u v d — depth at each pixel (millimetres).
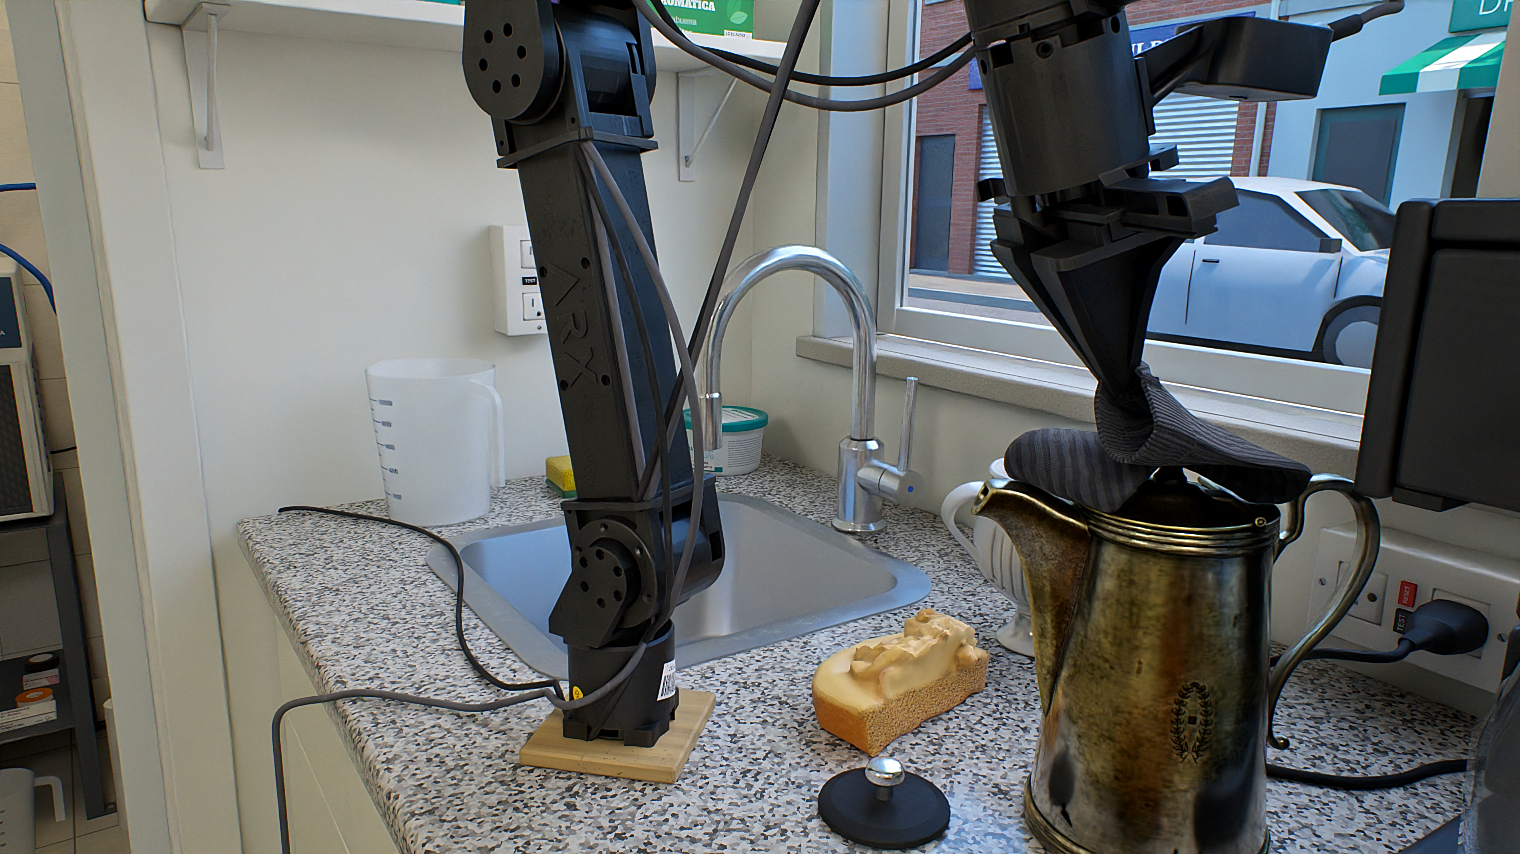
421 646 719
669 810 531
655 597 530
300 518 996
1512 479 334
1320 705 652
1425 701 661
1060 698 495
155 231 913
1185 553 443
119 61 876
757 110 1229
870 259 1186
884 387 1093
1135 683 461
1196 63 405
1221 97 444
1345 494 474
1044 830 502
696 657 700
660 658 572
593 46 512
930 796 533
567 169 514
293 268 989
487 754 582
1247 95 427
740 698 648
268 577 853
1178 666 453
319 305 1008
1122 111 393
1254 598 454
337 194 998
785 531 987
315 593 812
